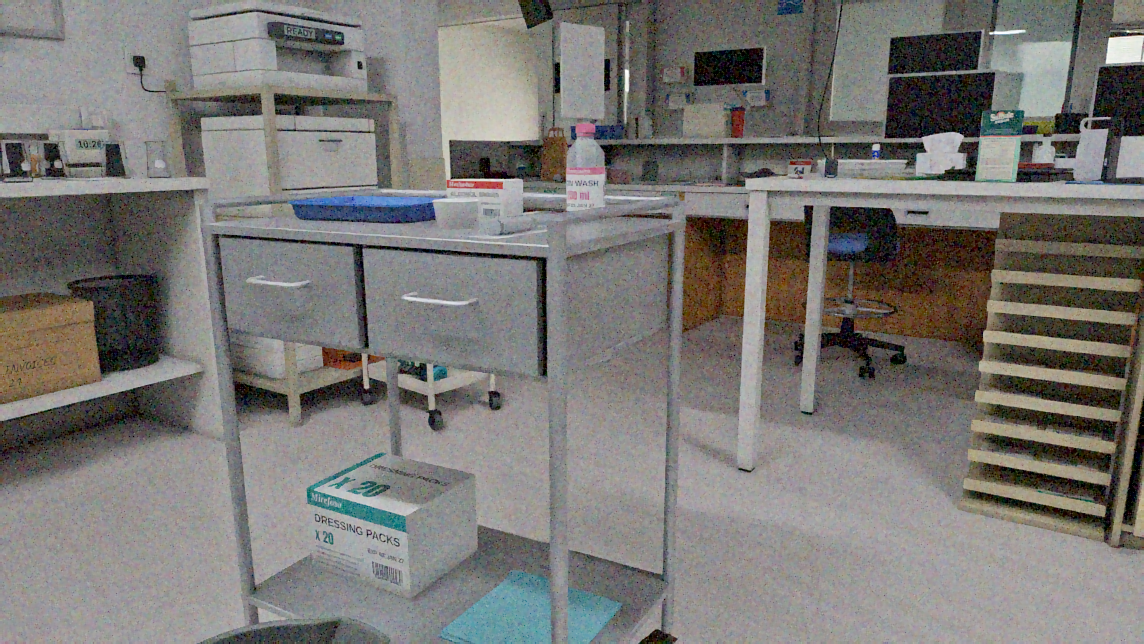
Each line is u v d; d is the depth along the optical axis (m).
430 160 3.422
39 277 2.660
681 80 6.672
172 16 2.931
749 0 6.317
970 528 2.072
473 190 1.249
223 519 2.134
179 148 2.923
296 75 2.780
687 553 1.947
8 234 2.568
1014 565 1.887
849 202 2.129
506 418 2.934
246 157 2.805
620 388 3.301
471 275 1.005
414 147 3.348
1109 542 1.996
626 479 2.387
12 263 2.588
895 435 2.749
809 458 2.546
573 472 2.440
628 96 7.016
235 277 1.230
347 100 2.972
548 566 1.474
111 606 1.726
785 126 6.354
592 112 3.535
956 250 3.952
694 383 3.369
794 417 2.937
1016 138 1.924
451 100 9.822
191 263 2.595
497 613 1.318
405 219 1.222
